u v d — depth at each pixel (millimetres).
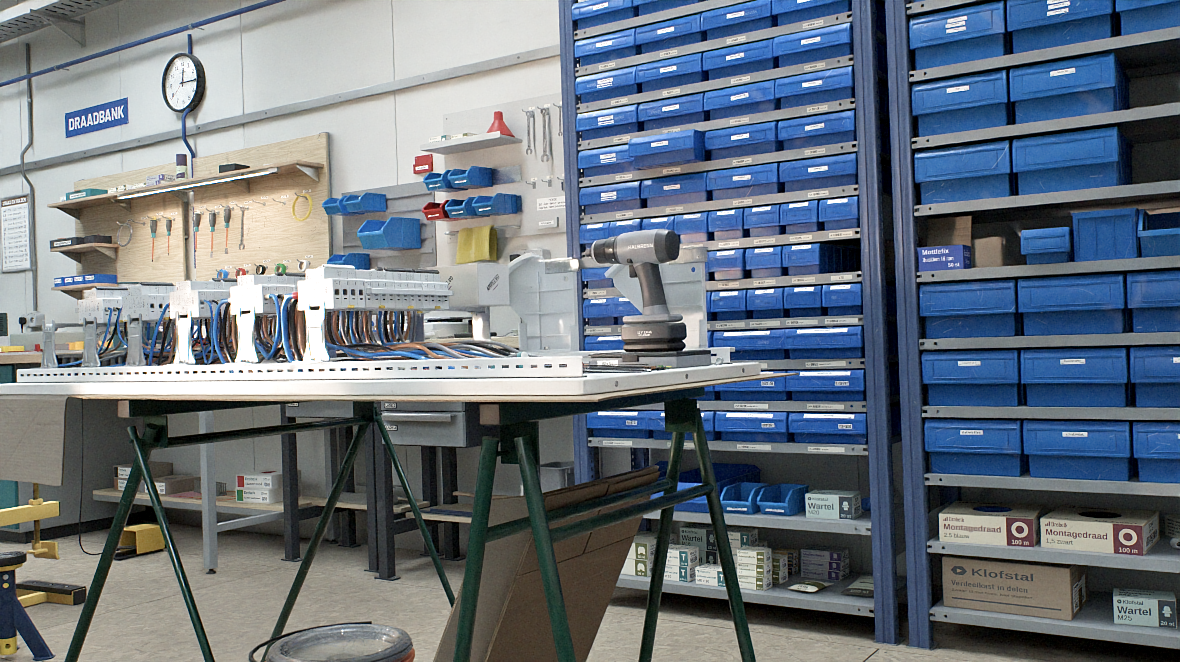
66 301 5928
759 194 3124
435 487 4363
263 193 4921
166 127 5409
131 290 2012
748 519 3144
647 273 1737
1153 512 2769
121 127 5627
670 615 3295
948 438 2824
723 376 1704
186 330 1916
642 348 1727
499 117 4098
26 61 6091
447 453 4246
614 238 1773
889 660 2774
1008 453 2738
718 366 1695
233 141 5119
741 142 3128
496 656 1750
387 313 1976
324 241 4699
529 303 2064
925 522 2858
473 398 1417
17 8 5662
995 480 2755
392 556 3947
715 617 3253
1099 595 2939
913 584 2870
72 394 2005
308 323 1737
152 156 5477
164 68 5414
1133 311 2595
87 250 5653
